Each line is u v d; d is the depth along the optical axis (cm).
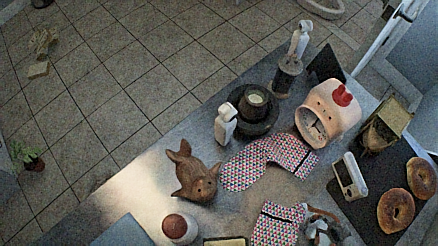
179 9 191.6
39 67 162.9
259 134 50.8
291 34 183.3
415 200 46.8
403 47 142.1
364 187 42.0
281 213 46.0
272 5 196.8
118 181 48.5
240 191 48.3
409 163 49.0
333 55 51.1
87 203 46.3
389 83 168.7
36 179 133.5
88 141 144.7
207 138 52.6
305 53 62.8
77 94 158.1
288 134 53.1
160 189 48.1
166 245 43.9
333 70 51.4
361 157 51.1
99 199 46.8
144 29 182.1
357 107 41.2
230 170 49.7
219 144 52.2
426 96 139.7
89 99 156.6
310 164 50.4
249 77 59.0
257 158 50.8
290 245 41.8
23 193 129.4
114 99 156.8
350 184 44.6
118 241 43.4
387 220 43.1
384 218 43.4
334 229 34.7
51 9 196.4
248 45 176.8
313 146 50.1
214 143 52.2
